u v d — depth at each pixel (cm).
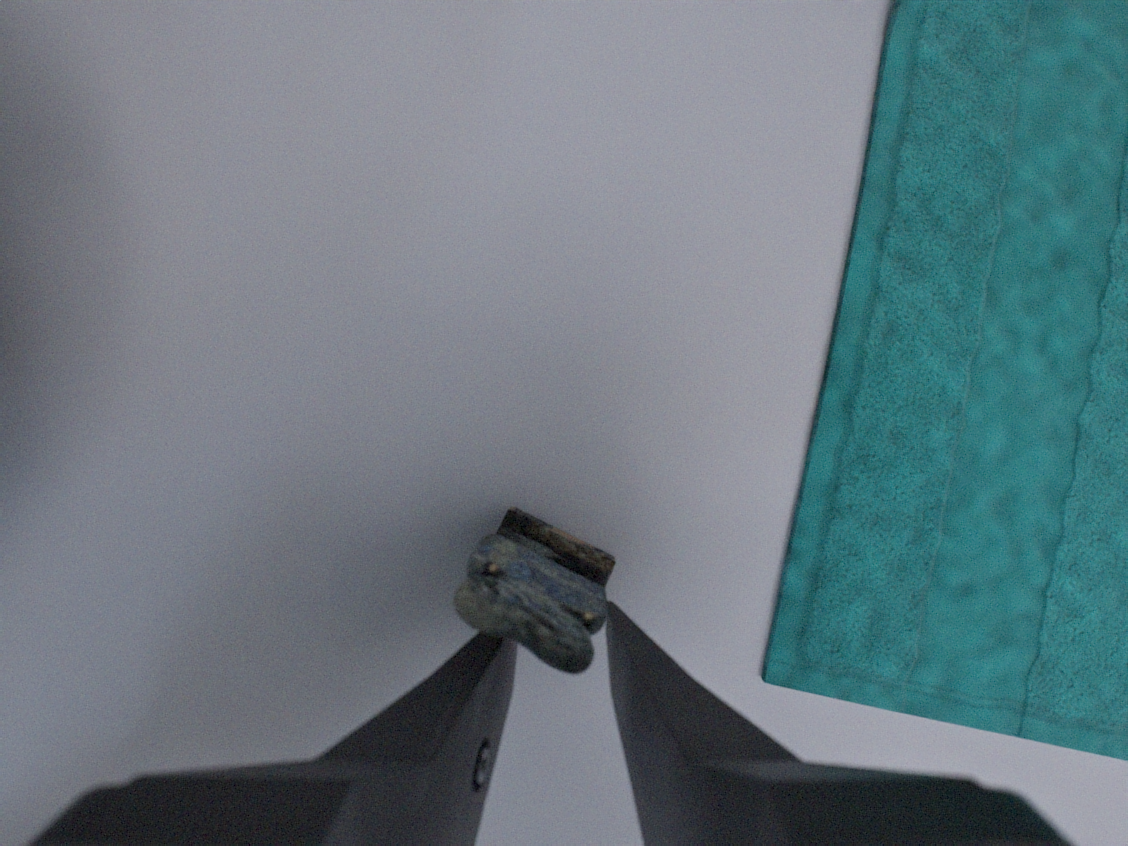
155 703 16.1
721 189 15.7
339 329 16.1
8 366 16.7
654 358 15.6
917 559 14.7
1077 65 14.9
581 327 15.7
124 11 16.9
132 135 16.7
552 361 15.8
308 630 15.9
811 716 15.0
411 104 16.3
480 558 10.1
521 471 15.7
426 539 15.8
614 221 15.8
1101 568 14.4
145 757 16.0
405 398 16.0
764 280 15.5
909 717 14.9
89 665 16.2
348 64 16.4
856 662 14.7
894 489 14.8
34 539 16.5
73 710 16.2
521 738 15.5
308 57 16.5
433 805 6.0
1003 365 14.7
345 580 15.9
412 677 15.7
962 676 14.5
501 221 16.0
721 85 15.8
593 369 15.7
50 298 16.7
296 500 16.0
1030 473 14.6
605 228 15.8
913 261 14.9
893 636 14.6
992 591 14.5
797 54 15.7
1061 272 14.7
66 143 16.8
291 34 16.5
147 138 16.7
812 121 15.6
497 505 15.7
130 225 16.6
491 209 16.0
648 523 15.5
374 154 16.3
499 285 15.9
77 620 16.3
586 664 8.1
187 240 16.5
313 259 16.3
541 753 15.4
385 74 16.3
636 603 15.4
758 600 15.2
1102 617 14.3
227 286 16.4
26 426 16.6
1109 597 14.4
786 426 15.3
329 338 16.2
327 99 16.4
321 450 16.1
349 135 16.3
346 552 15.9
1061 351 14.6
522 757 15.4
